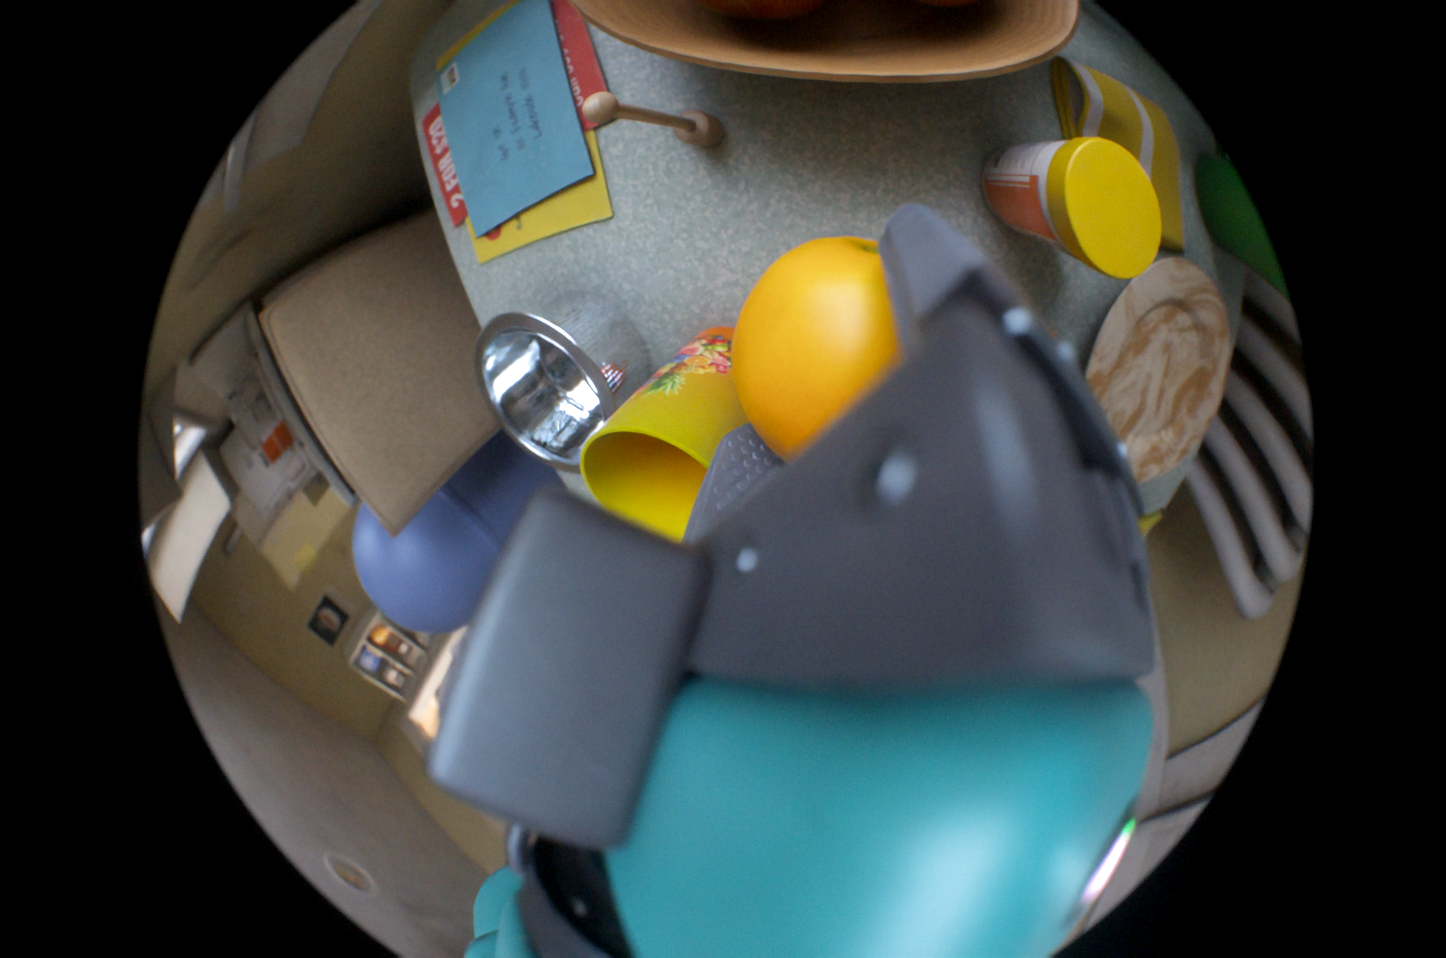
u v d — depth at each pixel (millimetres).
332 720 1301
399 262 339
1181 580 222
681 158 163
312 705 1148
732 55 76
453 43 82
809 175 154
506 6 66
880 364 66
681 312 236
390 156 282
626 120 149
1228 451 93
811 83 114
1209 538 168
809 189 160
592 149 163
